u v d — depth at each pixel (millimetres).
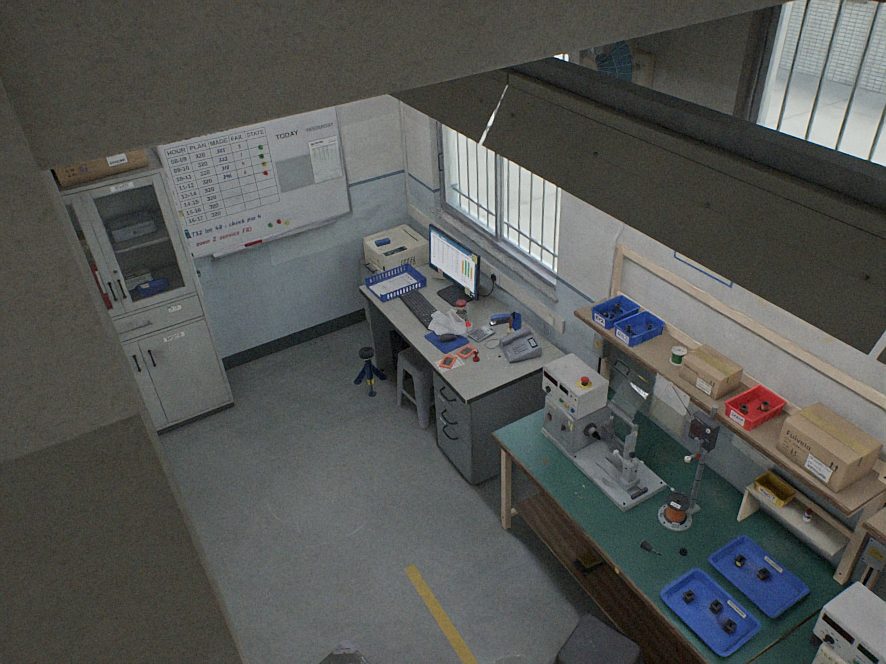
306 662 3399
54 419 679
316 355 5390
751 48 2429
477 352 3998
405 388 5020
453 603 3615
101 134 605
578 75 1813
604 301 3441
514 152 1980
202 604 908
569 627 3478
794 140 1386
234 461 4516
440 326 4291
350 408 4875
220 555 3930
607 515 3100
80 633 827
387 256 4907
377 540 3959
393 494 4226
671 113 1585
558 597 3614
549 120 1893
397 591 3688
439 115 2282
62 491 722
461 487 4244
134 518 785
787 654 2557
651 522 3058
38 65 558
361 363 5281
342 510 4146
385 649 3432
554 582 3686
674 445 3422
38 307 619
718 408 2787
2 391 640
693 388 2891
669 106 1584
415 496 4205
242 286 5016
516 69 2037
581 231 3571
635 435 3179
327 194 4986
